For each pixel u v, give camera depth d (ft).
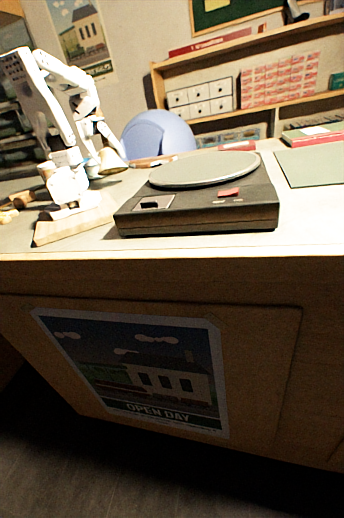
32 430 3.306
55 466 2.899
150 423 2.527
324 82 5.015
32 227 1.526
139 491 2.561
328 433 1.756
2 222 1.696
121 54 5.595
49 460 2.964
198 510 2.356
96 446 2.994
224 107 5.130
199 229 1.002
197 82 5.535
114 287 1.319
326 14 4.256
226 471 2.561
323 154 1.586
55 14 5.438
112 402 2.405
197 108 5.262
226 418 1.966
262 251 0.837
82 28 5.476
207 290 1.161
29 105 1.272
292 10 4.377
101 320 1.507
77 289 1.415
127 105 6.217
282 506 2.266
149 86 5.844
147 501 2.483
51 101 1.245
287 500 2.293
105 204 1.456
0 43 4.978
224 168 1.207
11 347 4.088
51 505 2.596
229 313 1.185
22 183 3.030
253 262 0.852
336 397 1.450
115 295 1.360
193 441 2.842
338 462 1.973
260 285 1.063
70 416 3.366
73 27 5.505
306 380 1.417
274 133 5.141
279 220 0.994
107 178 2.299
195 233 1.040
